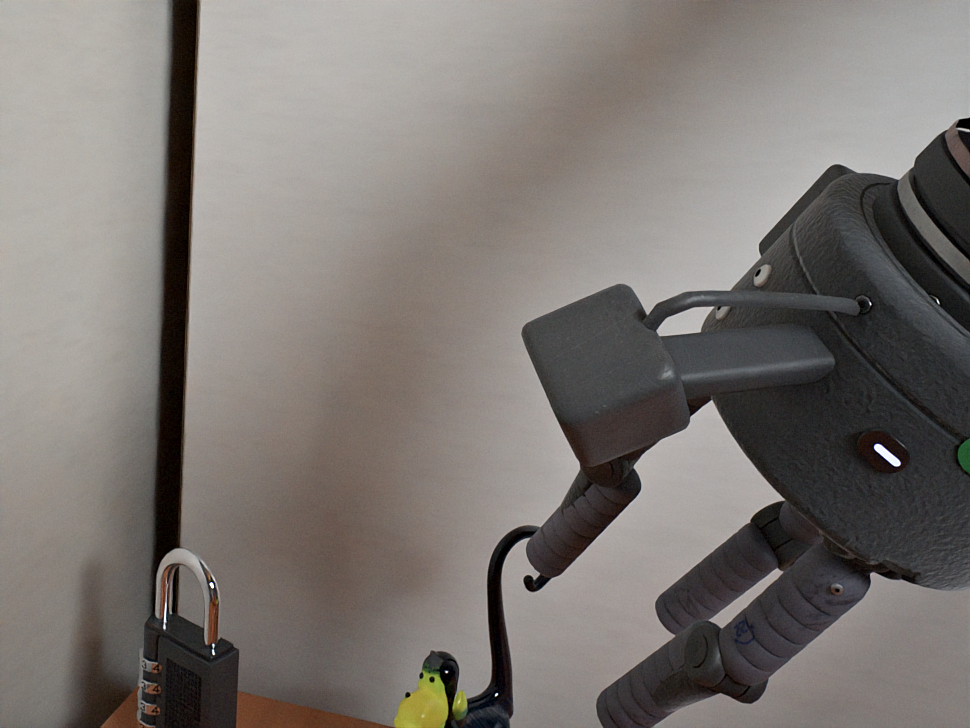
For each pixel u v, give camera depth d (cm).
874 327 19.3
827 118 40.7
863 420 19.5
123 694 51.8
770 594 22.5
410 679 46.6
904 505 19.5
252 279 48.5
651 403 17.4
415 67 45.8
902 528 19.7
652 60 42.7
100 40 46.2
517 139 44.5
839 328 19.9
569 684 44.4
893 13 39.9
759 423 21.2
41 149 42.1
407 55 45.9
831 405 19.9
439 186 45.6
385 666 47.0
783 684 41.7
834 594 21.3
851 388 19.6
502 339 44.9
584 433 17.6
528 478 44.7
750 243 41.7
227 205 48.8
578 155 43.7
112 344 48.8
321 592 47.8
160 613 40.1
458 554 45.8
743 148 41.7
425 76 45.7
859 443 19.5
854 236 20.3
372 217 46.6
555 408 17.5
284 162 47.9
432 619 46.2
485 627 45.5
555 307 44.2
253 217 48.4
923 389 18.6
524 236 44.5
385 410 46.6
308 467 47.9
